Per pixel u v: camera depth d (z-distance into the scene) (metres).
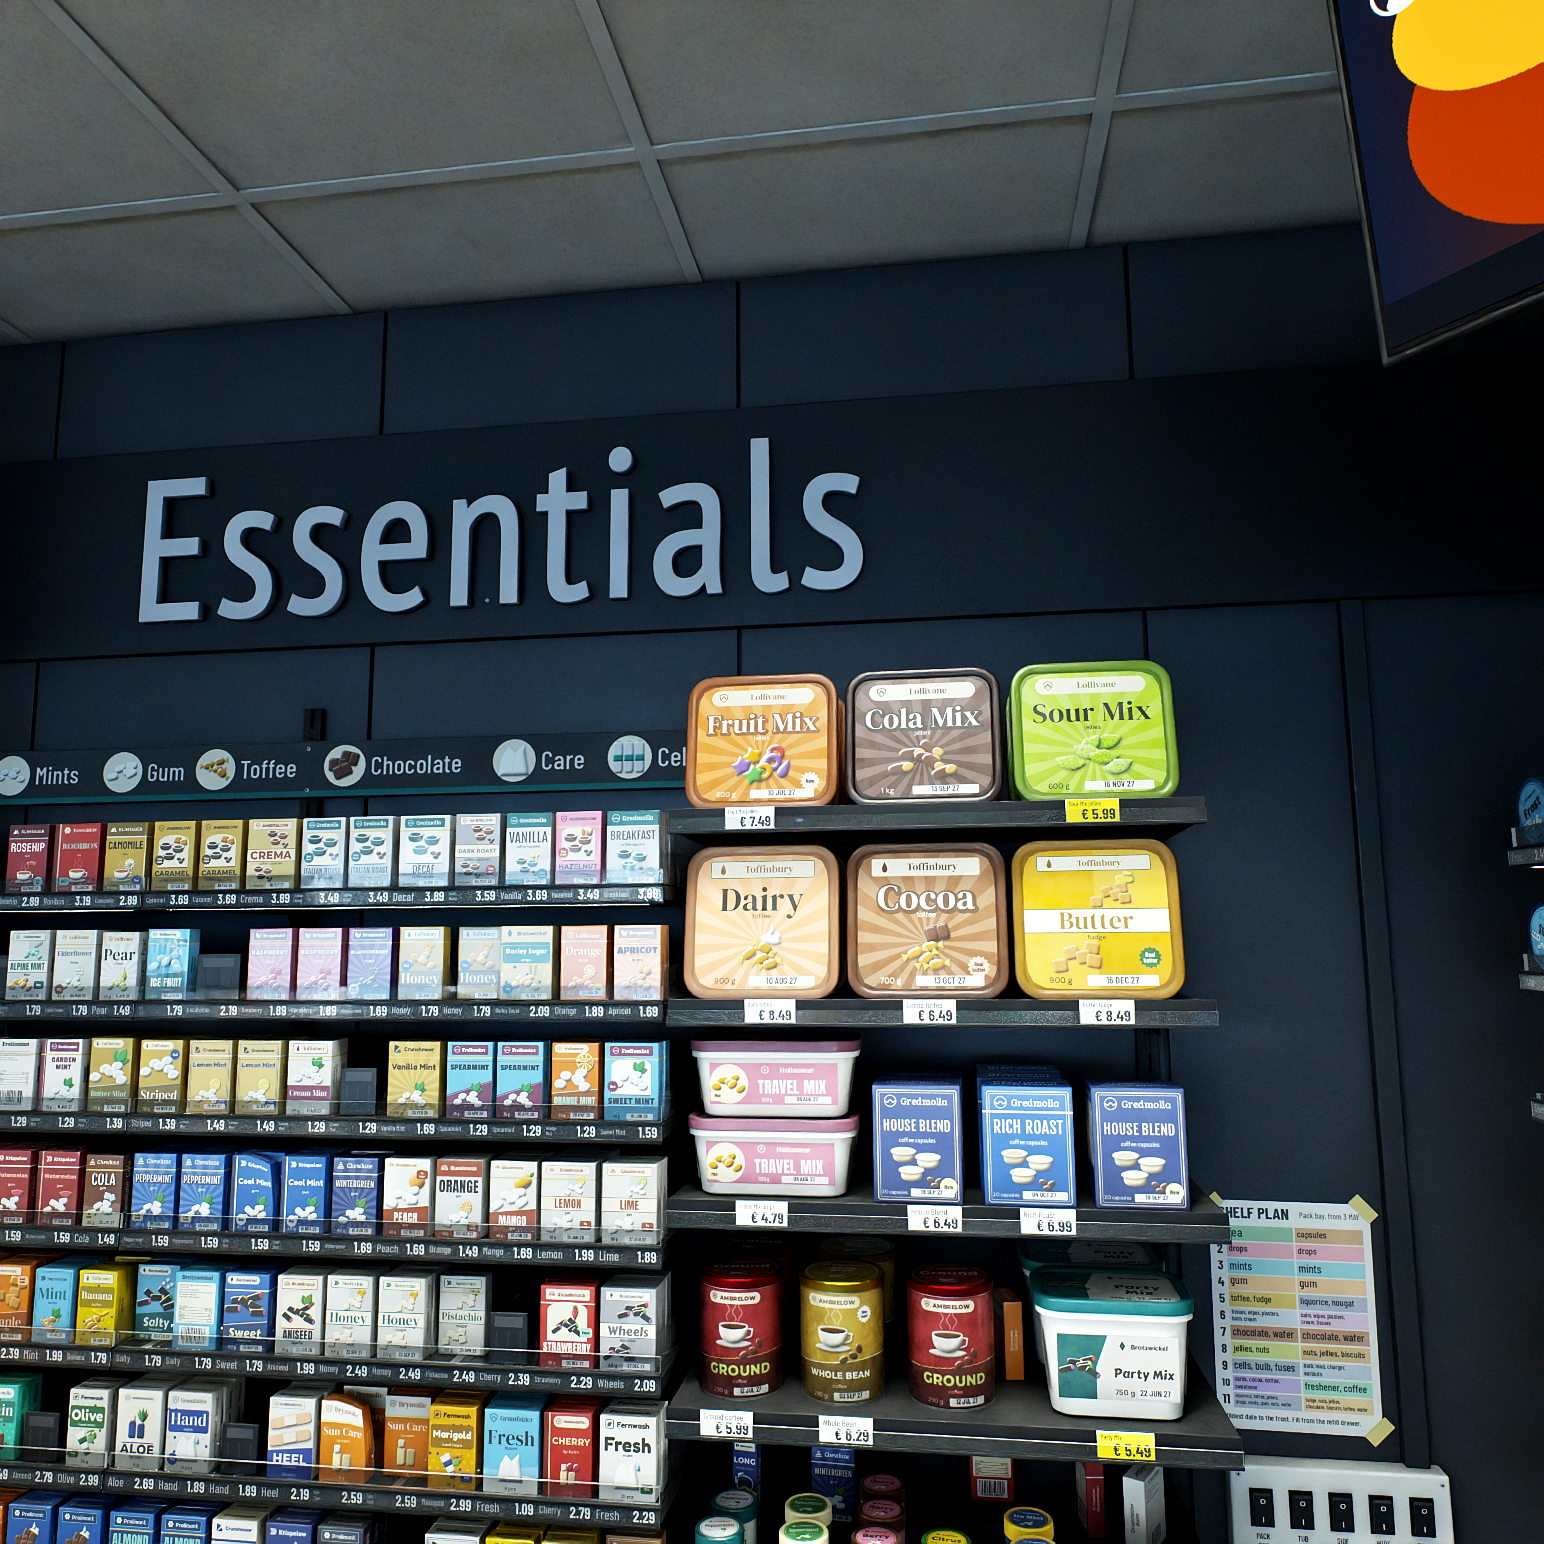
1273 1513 1.477
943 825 1.305
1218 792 1.641
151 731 1.902
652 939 1.351
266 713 1.876
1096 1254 1.430
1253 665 1.657
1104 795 1.312
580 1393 1.284
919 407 1.761
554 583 1.790
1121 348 1.748
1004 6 1.321
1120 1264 1.377
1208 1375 1.543
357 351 1.940
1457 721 1.607
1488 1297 1.507
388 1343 1.333
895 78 1.431
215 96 1.453
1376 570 1.630
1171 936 1.289
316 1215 1.366
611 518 1.791
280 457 1.912
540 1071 1.349
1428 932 1.576
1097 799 1.288
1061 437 1.723
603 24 1.338
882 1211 1.266
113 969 1.446
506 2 1.310
